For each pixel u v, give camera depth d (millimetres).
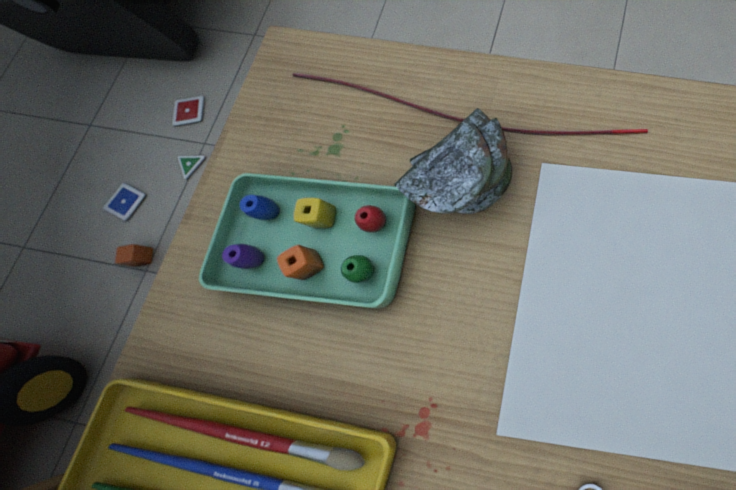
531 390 284
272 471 276
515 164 332
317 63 367
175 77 1051
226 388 295
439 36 1050
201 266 321
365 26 1068
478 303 304
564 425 278
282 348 301
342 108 353
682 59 1000
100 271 919
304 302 309
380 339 300
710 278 300
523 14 1057
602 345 290
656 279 301
